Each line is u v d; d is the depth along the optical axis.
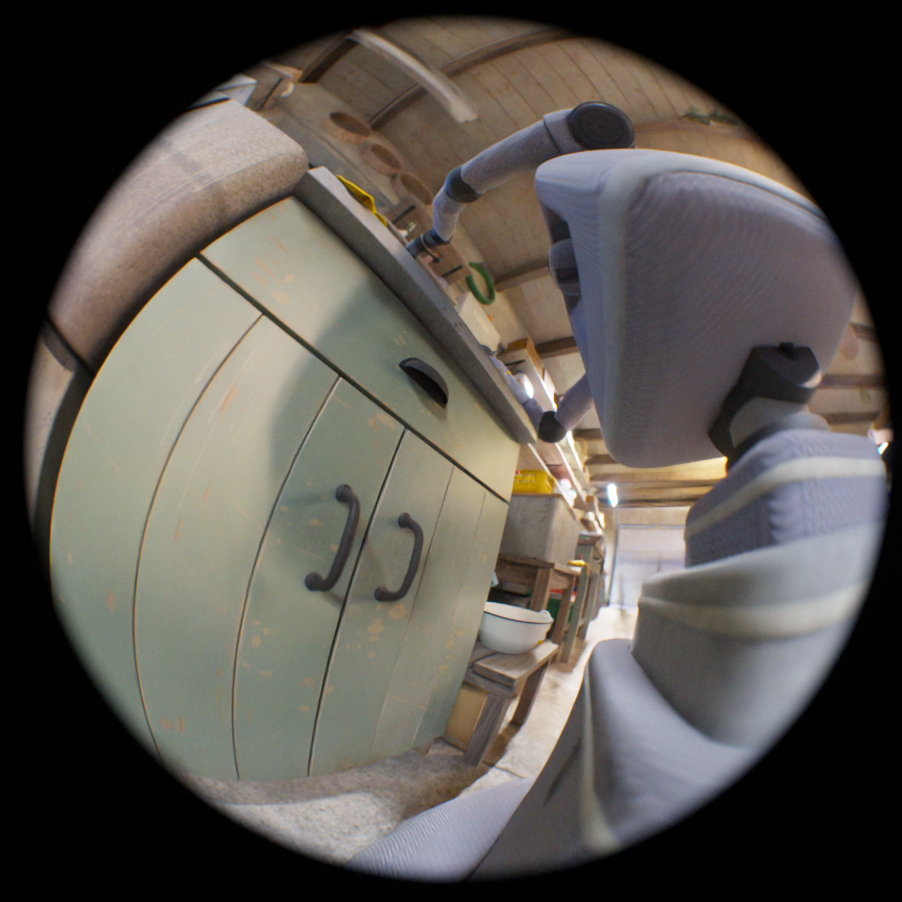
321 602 0.213
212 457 0.148
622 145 0.133
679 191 0.054
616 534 5.533
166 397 0.112
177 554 0.110
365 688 0.227
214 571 0.135
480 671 0.401
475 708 0.417
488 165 0.273
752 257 0.052
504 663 0.434
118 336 0.070
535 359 1.795
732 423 0.151
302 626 0.190
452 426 0.405
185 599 0.105
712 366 0.135
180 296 0.106
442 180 1.202
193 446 0.134
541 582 0.870
